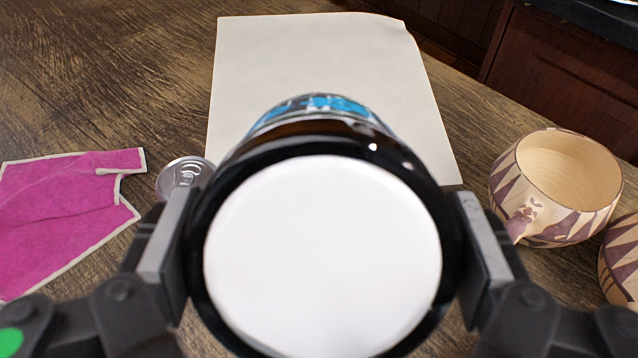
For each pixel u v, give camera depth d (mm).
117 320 93
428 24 2086
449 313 459
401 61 701
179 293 118
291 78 677
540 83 928
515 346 90
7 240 490
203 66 695
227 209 113
